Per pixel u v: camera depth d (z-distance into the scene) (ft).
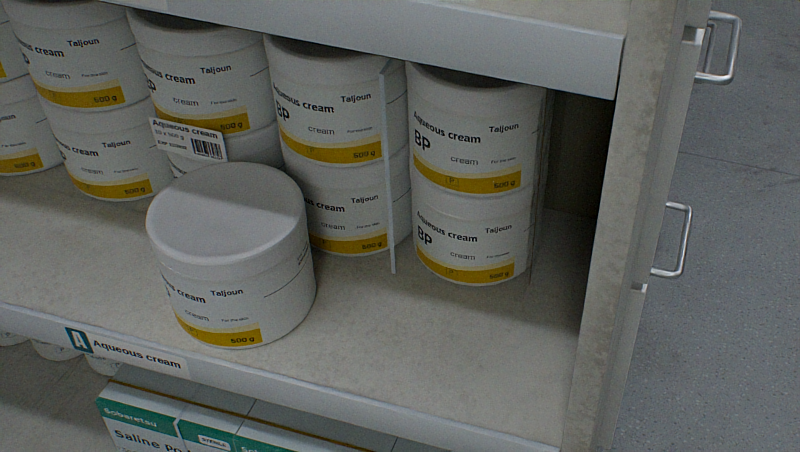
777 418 3.838
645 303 4.309
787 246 4.671
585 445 1.809
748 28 6.404
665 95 1.614
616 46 1.183
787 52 6.178
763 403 3.895
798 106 5.675
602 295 1.503
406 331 2.104
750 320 4.261
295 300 2.034
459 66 1.273
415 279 2.233
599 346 1.593
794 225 4.801
